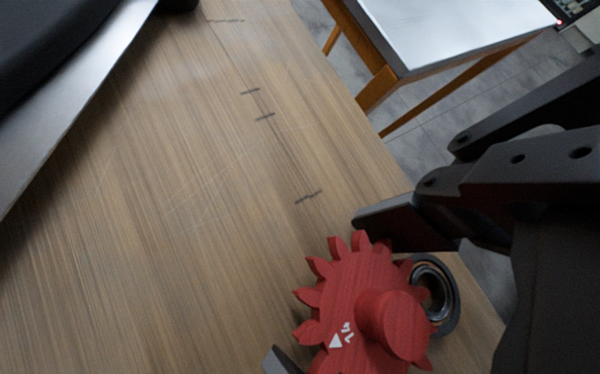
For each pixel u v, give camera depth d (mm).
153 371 75
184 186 99
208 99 119
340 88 150
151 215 92
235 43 138
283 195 111
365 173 131
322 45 1539
